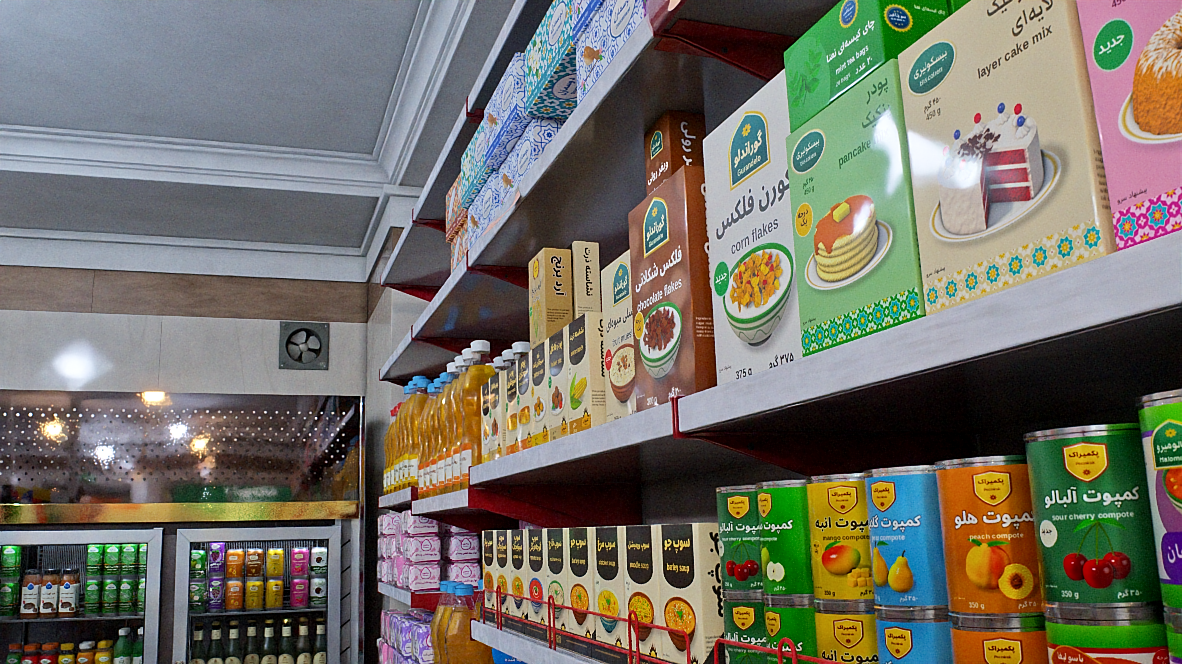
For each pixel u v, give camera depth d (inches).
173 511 136.59
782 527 31.98
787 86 31.84
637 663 41.48
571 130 52.45
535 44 61.96
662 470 62.12
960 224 23.64
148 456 137.12
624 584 45.13
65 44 113.72
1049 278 20.00
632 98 47.83
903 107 25.98
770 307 33.88
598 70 50.53
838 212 28.68
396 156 145.94
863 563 28.53
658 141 50.21
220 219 162.99
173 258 171.85
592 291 59.44
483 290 85.02
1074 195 20.20
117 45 114.66
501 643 63.01
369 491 168.07
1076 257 20.11
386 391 150.05
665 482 74.13
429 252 119.78
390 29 114.06
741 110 36.50
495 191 72.73
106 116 133.96
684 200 39.46
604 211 64.87
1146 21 18.65
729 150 37.33
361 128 141.85
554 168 56.84
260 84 126.61
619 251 74.39
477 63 111.78
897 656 25.61
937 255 24.44
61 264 165.41
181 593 134.59
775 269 33.64
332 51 118.73
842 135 28.62
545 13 65.04
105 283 167.64
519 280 78.79
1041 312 20.18
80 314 165.27
